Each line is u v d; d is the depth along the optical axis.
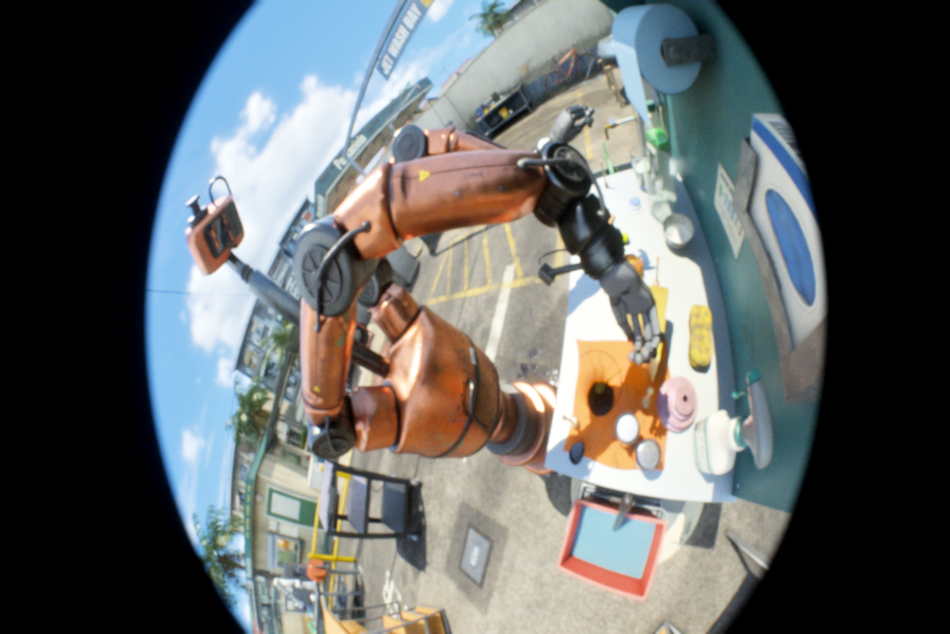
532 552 0.985
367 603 1.504
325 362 0.219
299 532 2.552
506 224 2.798
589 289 0.557
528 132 3.938
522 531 1.100
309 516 2.913
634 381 0.379
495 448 0.867
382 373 0.508
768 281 0.065
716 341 0.253
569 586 0.731
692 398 0.233
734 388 0.192
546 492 1.137
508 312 2.076
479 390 0.546
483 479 1.487
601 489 0.606
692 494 0.193
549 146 0.176
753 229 0.080
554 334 1.612
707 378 0.250
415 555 1.511
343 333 0.217
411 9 1.053
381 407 0.388
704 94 0.129
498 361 1.906
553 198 0.191
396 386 0.439
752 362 0.137
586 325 0.524
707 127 0.167
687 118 0.235
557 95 3.964
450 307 2.911
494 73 4.286
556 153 0.172
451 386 0.471
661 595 0.369
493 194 0.174
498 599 0.912
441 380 0.455
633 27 0.126
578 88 3.429
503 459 0.960
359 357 0.455
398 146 0.356
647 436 0.313
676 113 0.283
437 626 0.925
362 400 0.374
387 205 0.161
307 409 0.240
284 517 2.344
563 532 0.939
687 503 0.477
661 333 0.185
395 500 1.793
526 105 4.456
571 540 0.505
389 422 0.392
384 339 4.568
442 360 0.473
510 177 0.172
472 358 0.563
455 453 0.531
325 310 0.178
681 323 0.333
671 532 0.470
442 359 0.474
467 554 1.234
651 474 0.275
